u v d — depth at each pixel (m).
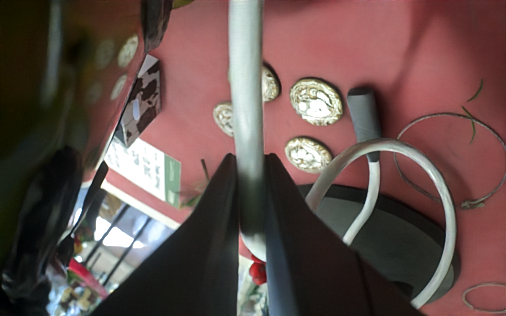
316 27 0.170
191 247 0.056
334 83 0.189
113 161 0.391
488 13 0.123
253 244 0.092
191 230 0.060
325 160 0.231
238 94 0.072
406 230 0.231
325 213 0.257
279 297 0.063
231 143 0.268
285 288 0.055
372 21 0.154
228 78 0.217
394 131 0.193
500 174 0.176
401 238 0.238
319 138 0.224
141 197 0.428
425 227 0.226
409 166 0.206
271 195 0.072
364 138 0.191
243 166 0.082
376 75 0.174
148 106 0.256
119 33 0.067
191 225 0.062
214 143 0.277
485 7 0.122
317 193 0.150
